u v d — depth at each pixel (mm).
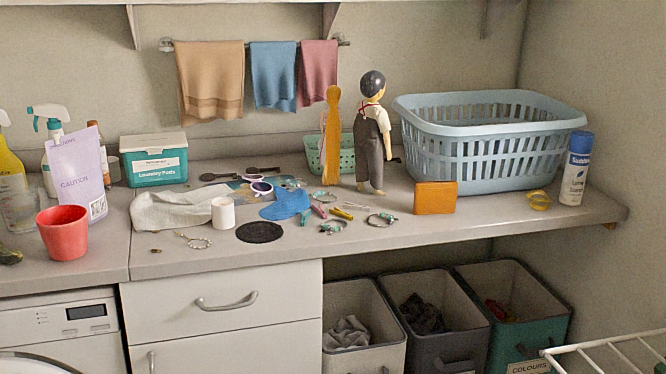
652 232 1520
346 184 1700
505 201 1612
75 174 1381
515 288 2145
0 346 1284
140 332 1353
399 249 2219
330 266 2167
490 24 1910
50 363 1351
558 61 1828
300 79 1813
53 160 1336
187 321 1375
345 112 1939
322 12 1785
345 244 1388
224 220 1420
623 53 1561
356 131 1604
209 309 1330
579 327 1847
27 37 1604
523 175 1643
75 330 1313
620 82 1581
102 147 1585
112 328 1340
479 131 1507
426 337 1704
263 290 1396
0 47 1596
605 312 1723
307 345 1498
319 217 1500
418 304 1993
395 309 1847
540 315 2004
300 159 1879
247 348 1451
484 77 2024
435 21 1897
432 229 1451
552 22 1840
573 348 1305
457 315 1998
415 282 2064
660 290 1511
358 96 1929
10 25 1582
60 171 1353
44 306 1277
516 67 2042
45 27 1606
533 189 1691
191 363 1425
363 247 1405
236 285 1371
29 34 1602
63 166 1357
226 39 1746
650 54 1473
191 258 1302
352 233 1424
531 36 1954
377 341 1976
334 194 1633
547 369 1900
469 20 1926
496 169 1605
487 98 1870
